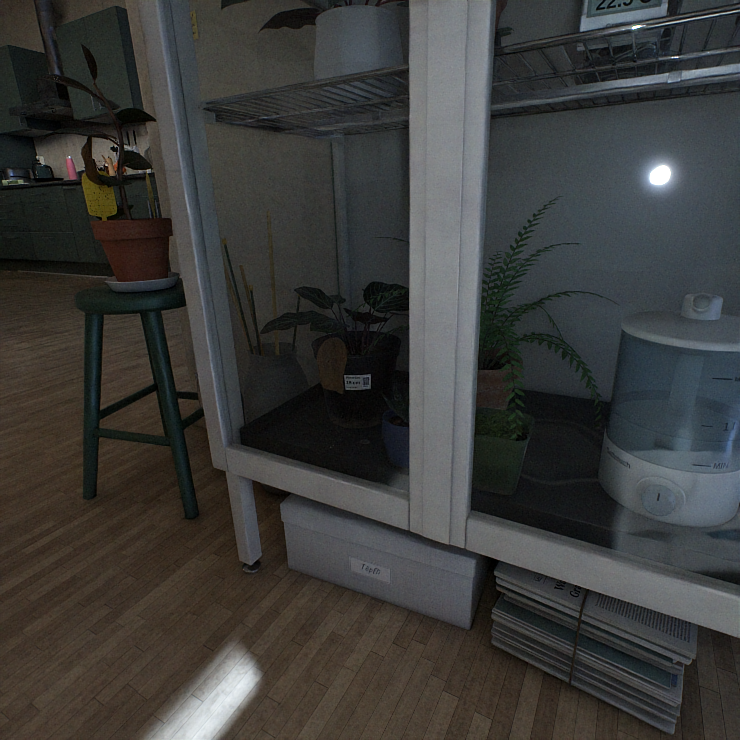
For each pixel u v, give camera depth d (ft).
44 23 14.661
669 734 1.854
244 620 2.428
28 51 15.650
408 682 2.088
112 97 13.597
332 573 2.618
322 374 2.263
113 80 13.374
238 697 2.047
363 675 2.125
